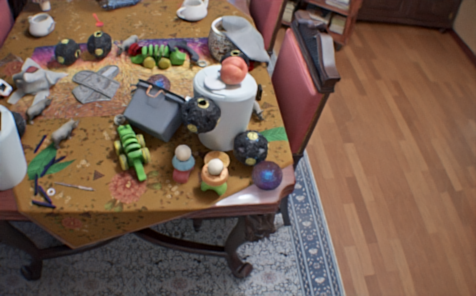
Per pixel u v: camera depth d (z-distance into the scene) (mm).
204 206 1236
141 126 1372
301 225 2108
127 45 1704
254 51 1658
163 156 1358
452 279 1895
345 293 1850
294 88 1560
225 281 1867
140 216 1231
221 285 1851
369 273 1928
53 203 1193
